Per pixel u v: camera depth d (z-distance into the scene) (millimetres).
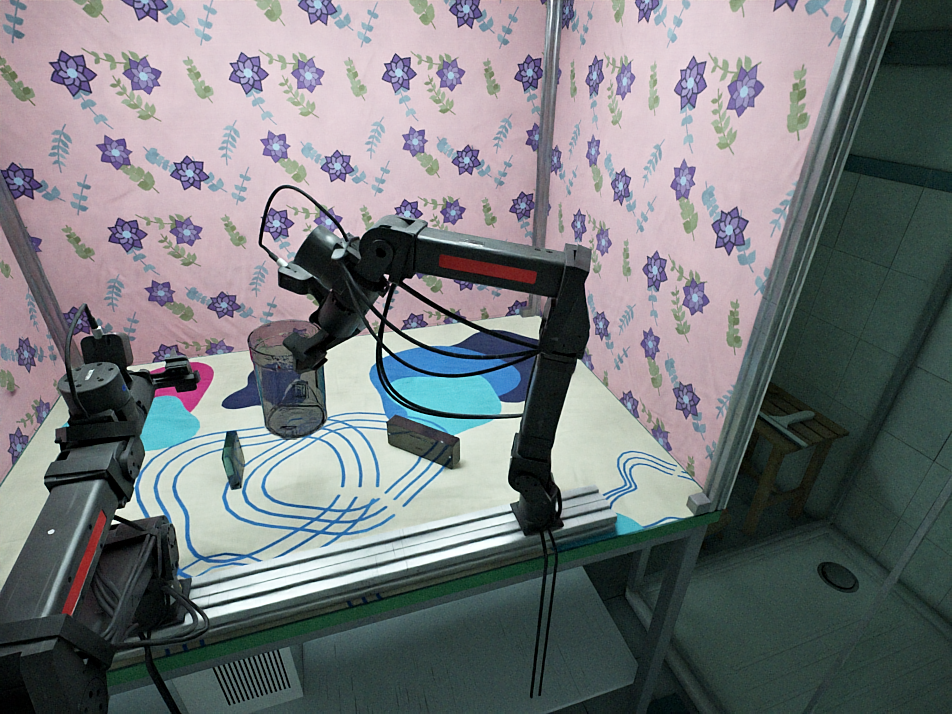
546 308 689
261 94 1161
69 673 428
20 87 1035
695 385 969
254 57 1125
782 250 710
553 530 851
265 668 1158
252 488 983
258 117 1181
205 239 1271
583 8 1148
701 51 837
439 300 1541
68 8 1001
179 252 1267
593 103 1165
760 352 772
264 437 1113
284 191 1272
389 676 1293
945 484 770
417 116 1279
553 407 730
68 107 1072
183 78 1106
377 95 1231
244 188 1242
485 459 1058
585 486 938
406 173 1337
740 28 759
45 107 1061
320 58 1162
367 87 1217
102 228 1195
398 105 1255
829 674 1019
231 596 743
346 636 1380
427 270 651
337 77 1189
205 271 1306
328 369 1354
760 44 730
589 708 1443
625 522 918
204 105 1140
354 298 648
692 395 982
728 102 799
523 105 1342
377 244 632
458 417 809
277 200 1277
